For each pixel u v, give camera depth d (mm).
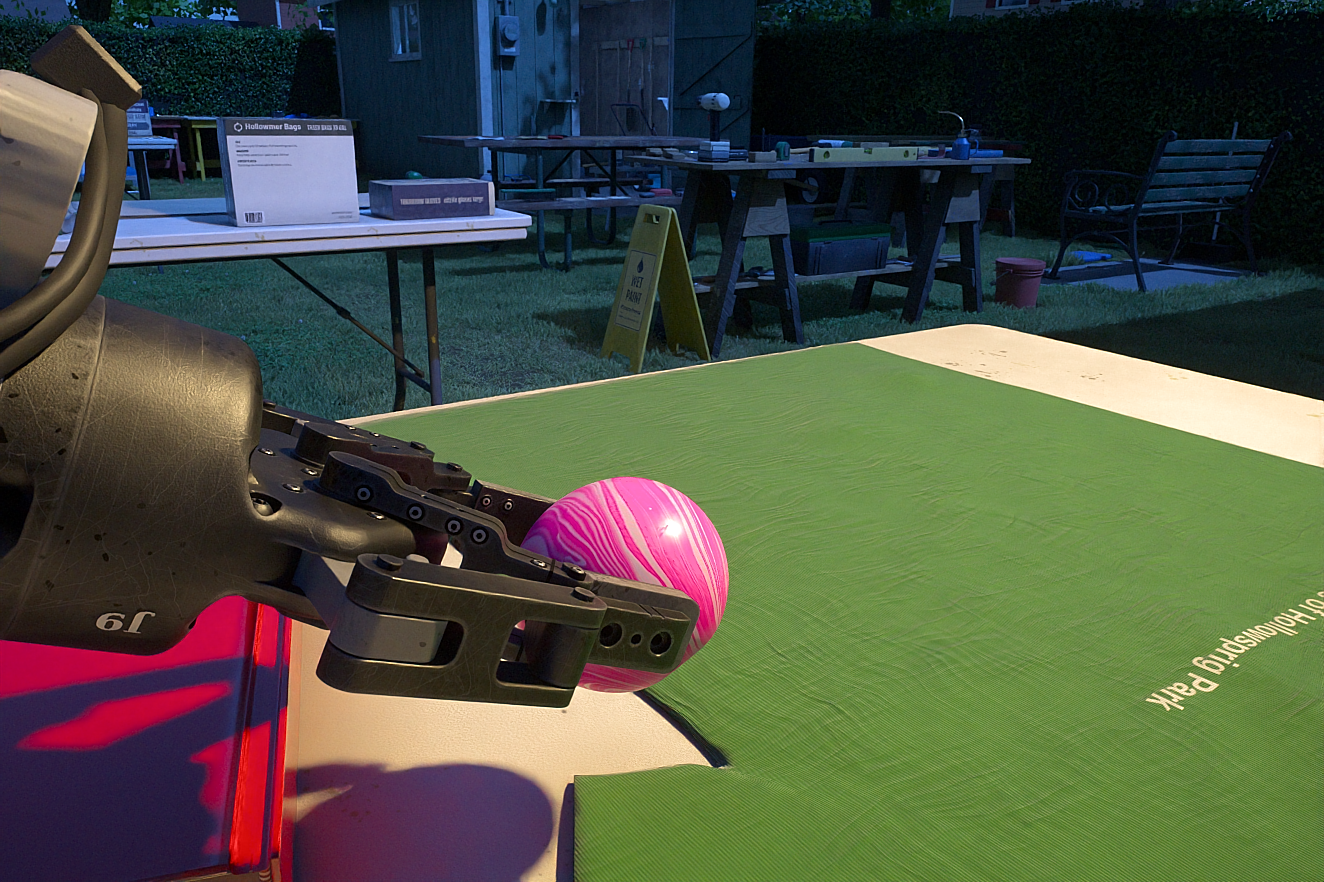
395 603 186
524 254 6202
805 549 486
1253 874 283
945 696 366
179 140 11674
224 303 4619
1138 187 7381
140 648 205
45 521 178
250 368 211
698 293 4039
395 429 652
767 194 3797
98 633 197
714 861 283
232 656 321
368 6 11222
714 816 301
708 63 9769
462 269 5557
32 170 156
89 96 198
